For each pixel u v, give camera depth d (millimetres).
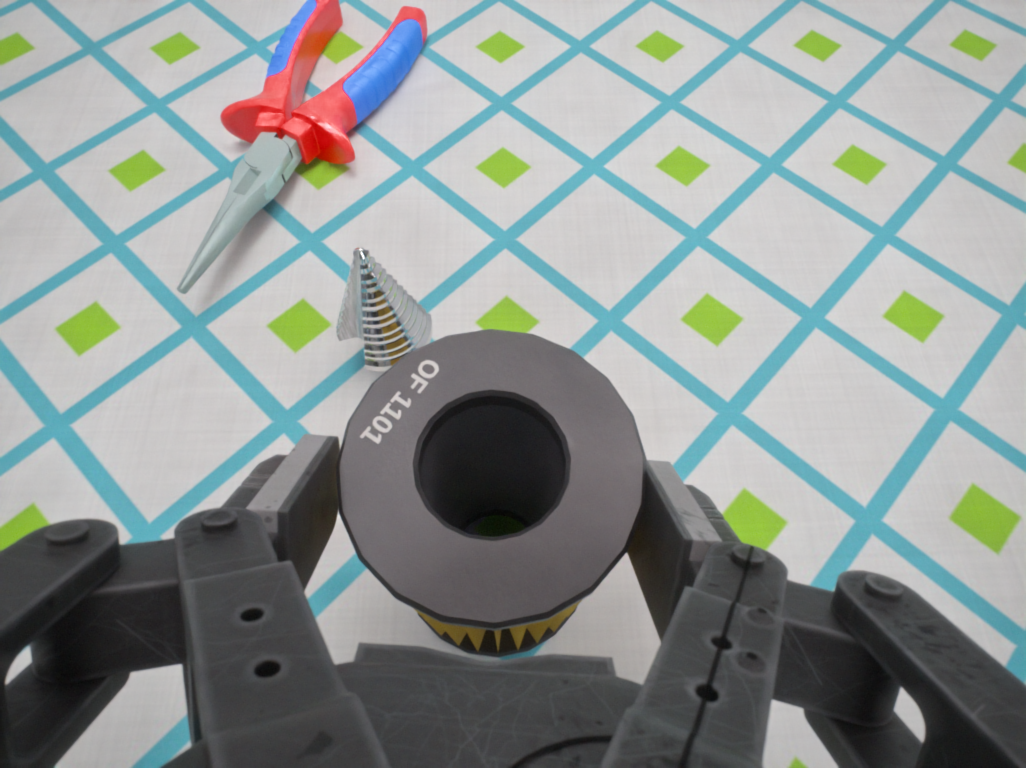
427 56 343
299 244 287
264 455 243
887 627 87
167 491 236
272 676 61
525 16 359
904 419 253
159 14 355
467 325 269
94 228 289
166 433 246
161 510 233
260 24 353
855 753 90
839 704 95
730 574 96
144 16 354
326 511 132
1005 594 224
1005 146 320
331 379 257
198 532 93
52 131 315
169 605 91
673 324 271
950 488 241
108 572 89
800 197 303
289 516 105
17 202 295
